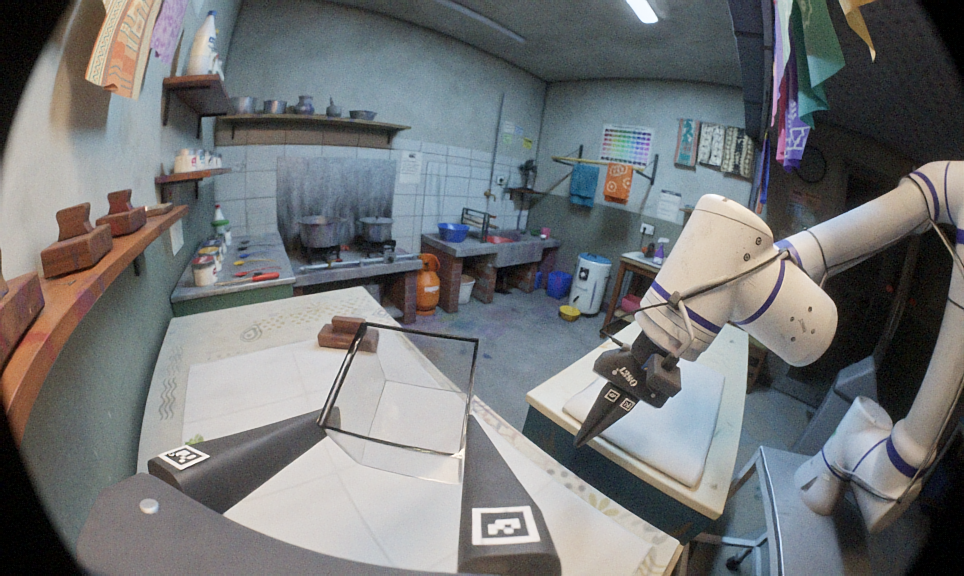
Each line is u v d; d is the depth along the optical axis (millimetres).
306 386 509
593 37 1869
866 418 263
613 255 3055
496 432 500
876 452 189
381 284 2256
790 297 209
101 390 156
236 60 1181
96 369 156
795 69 379
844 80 667
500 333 2488
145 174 388
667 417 489
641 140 2602
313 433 124
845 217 247
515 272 3551
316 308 811
